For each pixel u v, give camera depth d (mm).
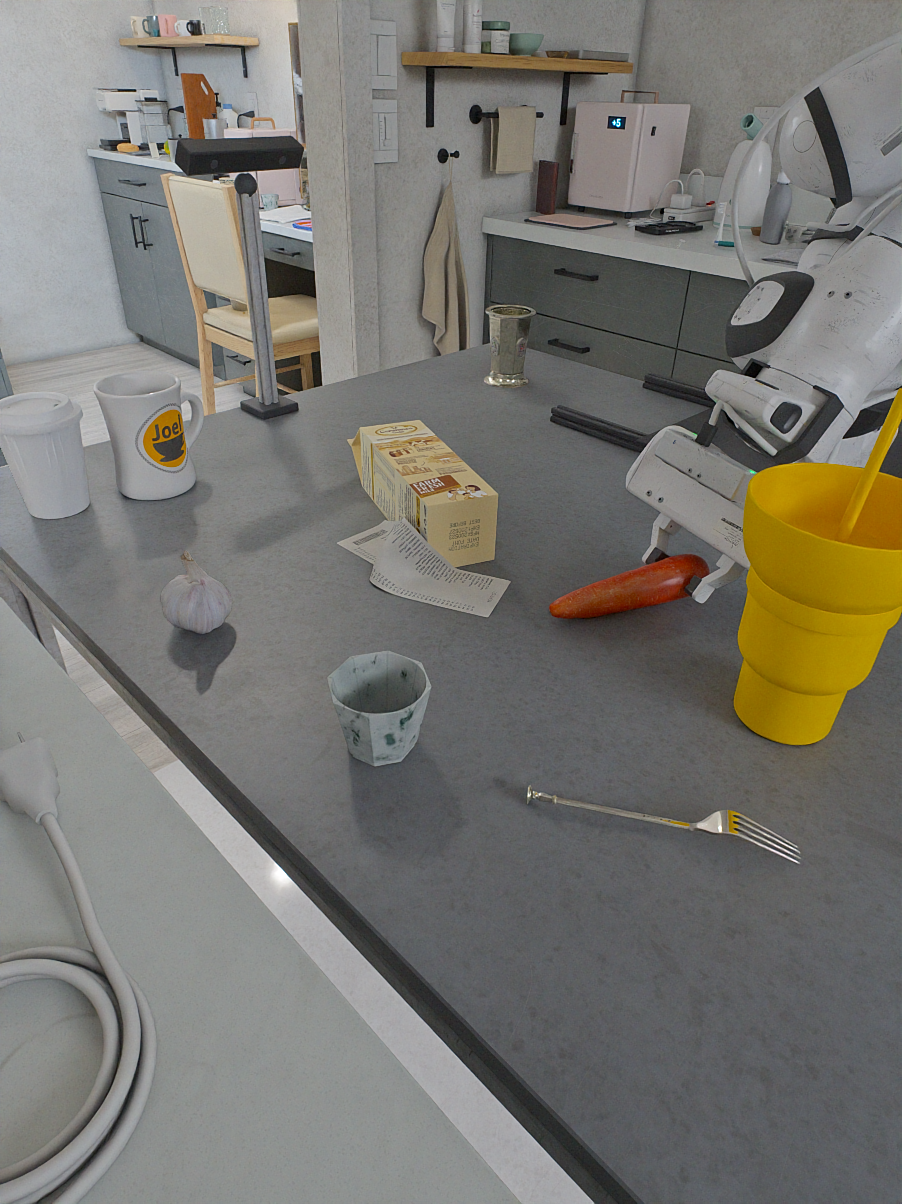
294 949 354
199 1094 303
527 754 555
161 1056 315
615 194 1940
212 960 349
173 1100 301
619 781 535
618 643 668
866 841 497
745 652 551
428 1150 289
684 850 488
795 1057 385
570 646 663
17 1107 298
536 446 1030
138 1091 298
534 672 633
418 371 1286
